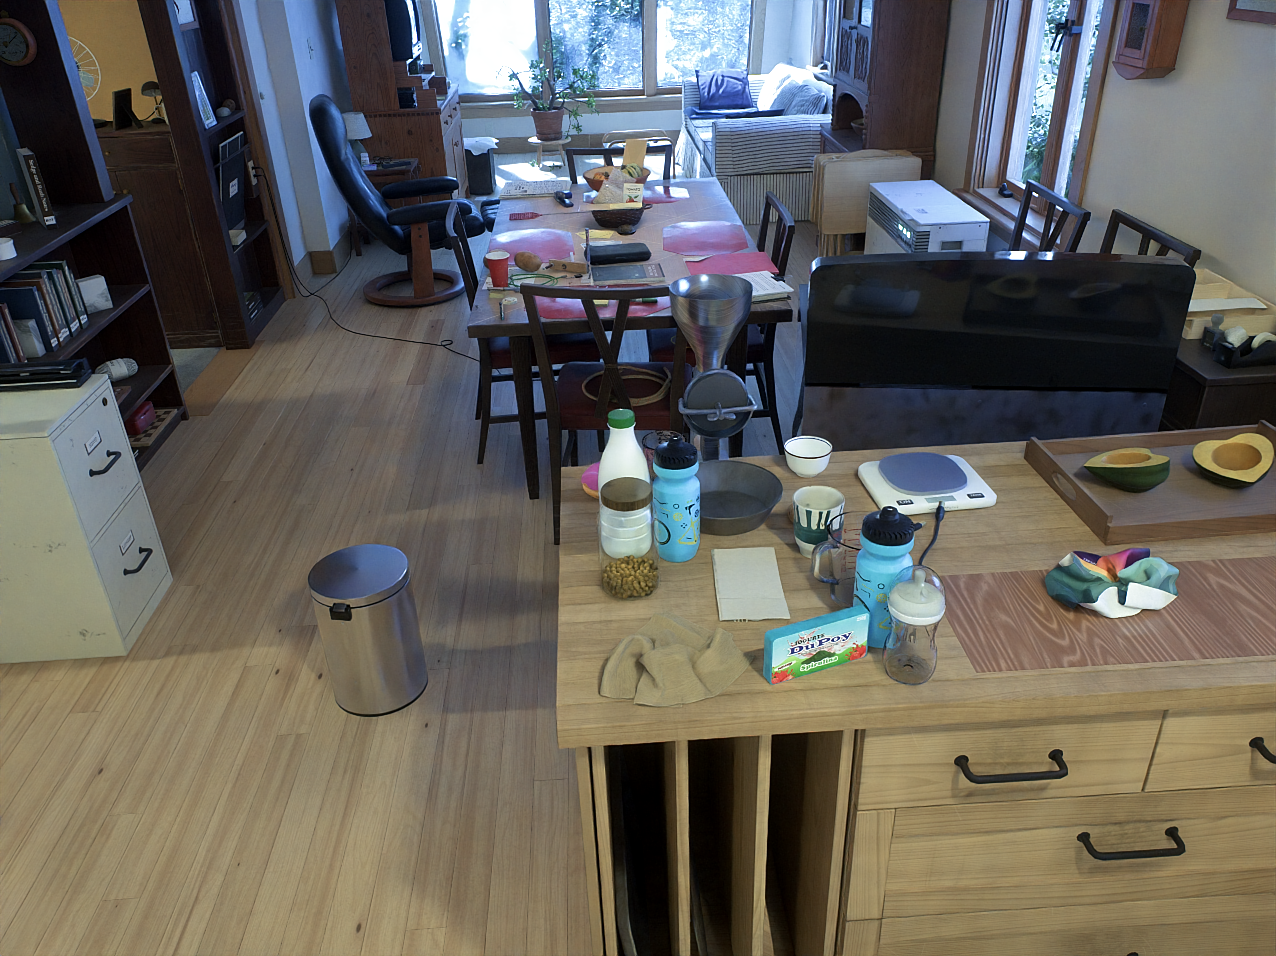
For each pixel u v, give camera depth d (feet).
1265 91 8.933
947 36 16.469
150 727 8.574
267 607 10.050
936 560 5.117
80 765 8.209
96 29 17.344
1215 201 9.709
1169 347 6.795
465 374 15.187
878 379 7.157
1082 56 13.069
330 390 14.813
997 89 14.994
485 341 11.836
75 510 8.677
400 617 8.313
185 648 9.513
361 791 7.848
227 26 16.265
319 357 15.992
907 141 17.157
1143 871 4.928
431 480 12.272
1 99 11.738
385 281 18.946
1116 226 11.127
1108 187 11.662
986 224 13.852
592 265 11.566
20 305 10.704
